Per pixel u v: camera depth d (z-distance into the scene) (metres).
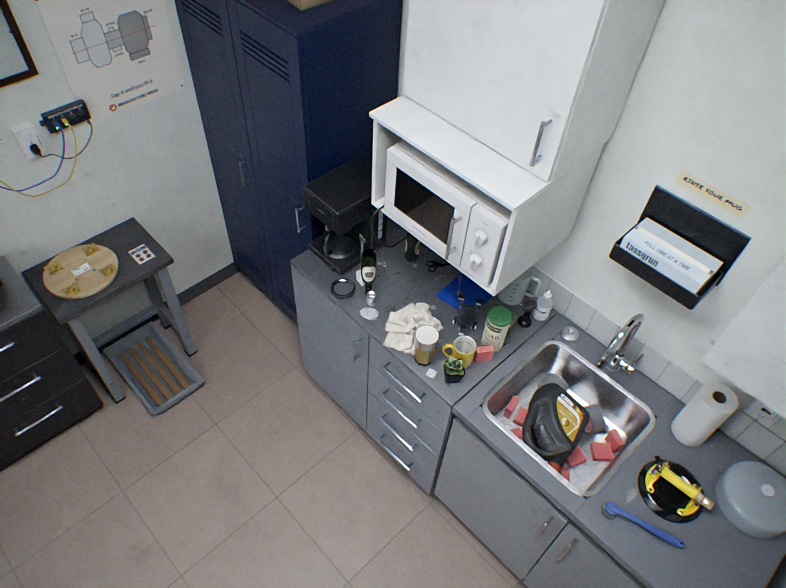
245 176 2.728
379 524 2.689
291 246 2.757
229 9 2.077
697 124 1.572
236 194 2.923
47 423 2.717
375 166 1.974
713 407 1.833
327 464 2.857
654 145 1.692
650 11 1.442
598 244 2.030
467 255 1.837
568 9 1.321
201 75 2.517
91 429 2.919
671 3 1.465
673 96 1.580
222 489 2.759
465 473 2.319
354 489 2.786
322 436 2.947
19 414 2.569
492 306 2.344
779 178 1.491
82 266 2.578
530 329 2.281
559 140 1.523
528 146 1.608
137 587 2.484
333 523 2.683
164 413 2.990
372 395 2.565
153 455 2.849
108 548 2.576
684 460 1.966
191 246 3.206
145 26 2.333
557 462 2.015
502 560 2.501
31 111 2.226
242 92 2.325
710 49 1.454
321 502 2.741
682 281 1.686
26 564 2.522
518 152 1.645
